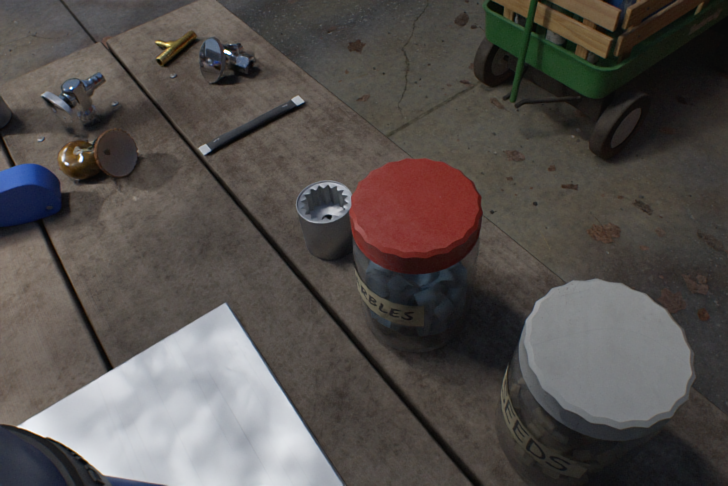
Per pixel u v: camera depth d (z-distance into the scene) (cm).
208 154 51.1
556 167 154.7
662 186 147.2
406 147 164.8
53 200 47.0
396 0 217.0
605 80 131.9
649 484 30.8
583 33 127.9
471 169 157.0
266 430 33.5
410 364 36.6
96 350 39.5
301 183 47.8
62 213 48.1
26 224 47.6
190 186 48.7
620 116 140.1
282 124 52.8
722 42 163.6
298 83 56.6
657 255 134.0
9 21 235.3
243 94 56.3
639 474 31.2
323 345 38.0
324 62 195.2
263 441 33.1
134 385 36.1
